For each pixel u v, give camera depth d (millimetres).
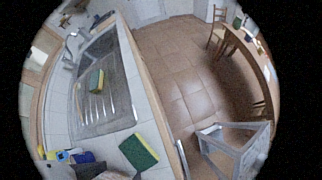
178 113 1042
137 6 1061
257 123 172
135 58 281
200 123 929
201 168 754
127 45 319
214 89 954
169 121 1052
